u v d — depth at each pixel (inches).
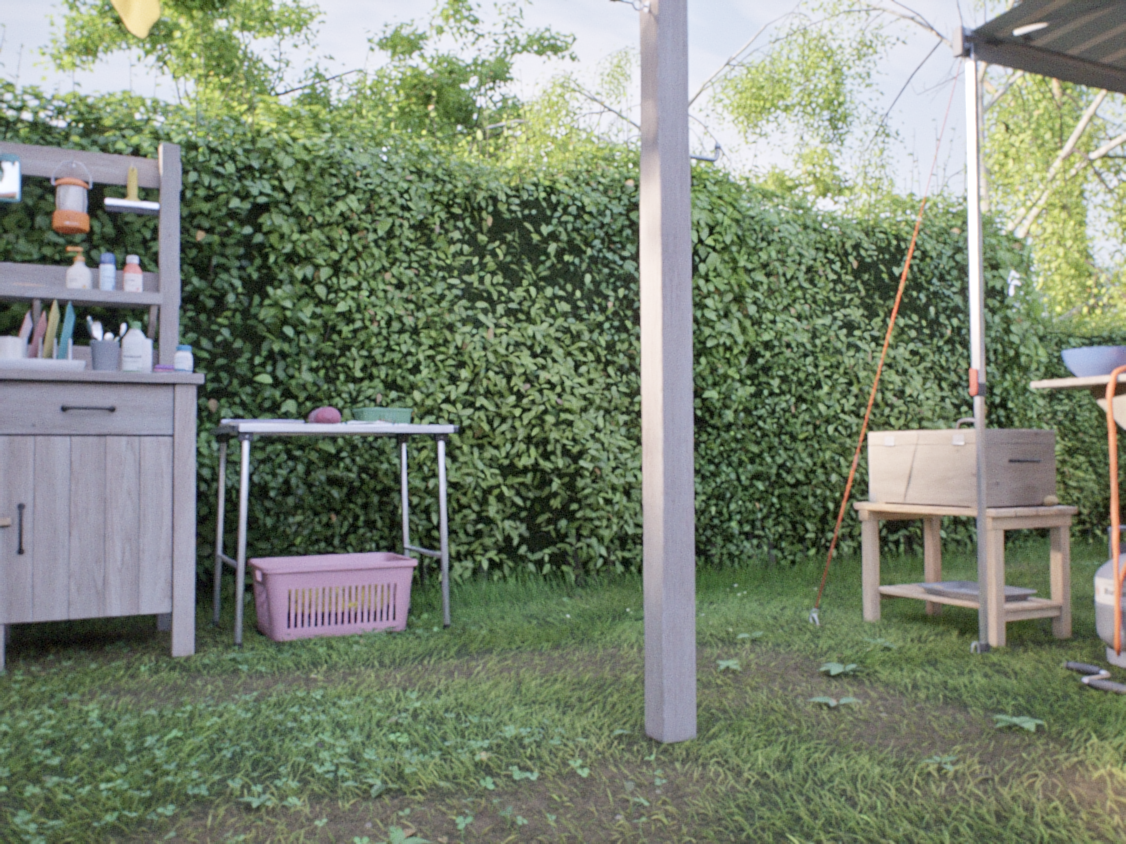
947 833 62.19
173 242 142.06
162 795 71.11
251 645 126.61
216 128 157.60
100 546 118.40
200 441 156.53
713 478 202.54
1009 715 90.08
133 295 135.99
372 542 166.63
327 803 69.24
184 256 155.50
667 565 83.54
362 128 180.70
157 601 120.92
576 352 181.47
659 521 83.87
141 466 120.66
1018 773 74.80
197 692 100.76
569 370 180.16
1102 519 260.81
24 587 114.80
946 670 110.83
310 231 167.01
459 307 172.50
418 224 178.06
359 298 163.98
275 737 81.20
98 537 118.34
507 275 186.91
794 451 201.21
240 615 125.80
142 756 80.53
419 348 168.76
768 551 206.43
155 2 67.77
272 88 649.97
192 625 122.18
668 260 84.63
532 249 187.84
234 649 125.42
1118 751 77.45
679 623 83.86
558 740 84.33
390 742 83.59
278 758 79.75
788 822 63.69
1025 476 129.46
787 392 207.29
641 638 128.67
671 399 84.28
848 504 206.45
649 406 85.48
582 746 82.53
